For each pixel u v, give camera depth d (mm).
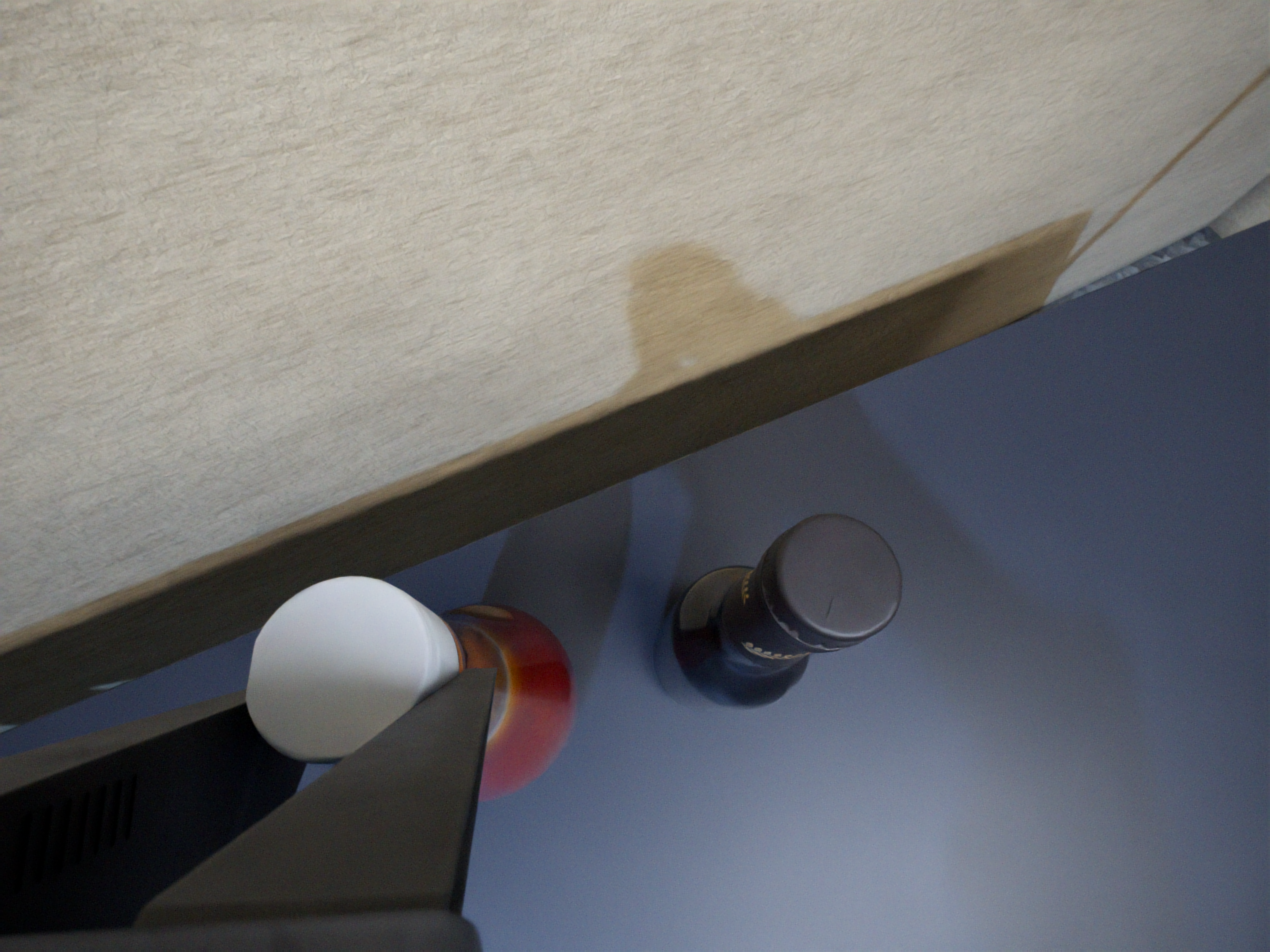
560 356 563
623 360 627
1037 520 380
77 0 213
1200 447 406
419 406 522
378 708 101
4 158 241
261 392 418
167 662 717
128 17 224
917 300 908
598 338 568
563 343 546
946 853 309
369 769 66
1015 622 355
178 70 244
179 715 97
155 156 266
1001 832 314
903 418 402
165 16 228
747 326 701
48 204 262
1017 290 1129
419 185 341
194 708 102
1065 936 299
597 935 289
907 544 370
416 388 498
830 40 395
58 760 74
